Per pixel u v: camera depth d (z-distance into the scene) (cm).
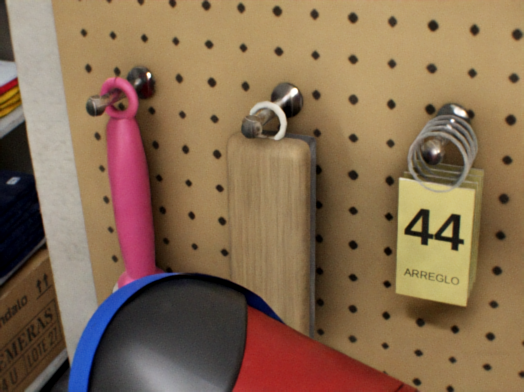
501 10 48.9
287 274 56.5
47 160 68.7
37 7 62.5
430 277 53.2
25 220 228.8
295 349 34.3
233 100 58.6
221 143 60.5
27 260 239.8
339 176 58.0
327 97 55.8
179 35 58.0
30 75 65.6
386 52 52.8
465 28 50.2
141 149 59.5
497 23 49.3
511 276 56.2
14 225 223.4
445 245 51.8
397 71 53.1
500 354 59.2
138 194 60.1
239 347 33.3
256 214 55.7
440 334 60.4
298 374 33.2
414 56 52.2
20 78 66.1
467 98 52.1
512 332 58.1
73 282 73.7
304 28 54.2
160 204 65.1
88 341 34.3
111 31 59.9
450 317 59.5
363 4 52.0
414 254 52.9
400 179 51.1
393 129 54.9
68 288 74.3
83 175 66.8
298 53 55.2
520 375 59.3
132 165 59.1
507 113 51.5
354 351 64.1
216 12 56.1
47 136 67.6
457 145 48.7
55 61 64.0
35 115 67.1
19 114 221.4
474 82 51.5
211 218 63.8
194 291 35.1
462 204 50.2
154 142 62.7
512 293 56.8
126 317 33.9
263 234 56.0
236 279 58.2
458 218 50.7
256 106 53.8
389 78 53.5
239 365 32.9
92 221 68.6
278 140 54.0
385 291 60.6
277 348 34.1
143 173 59.9
